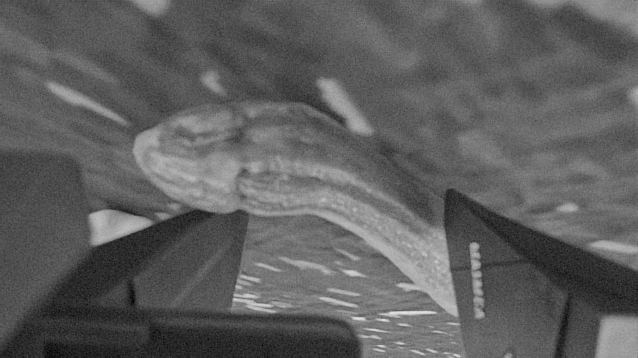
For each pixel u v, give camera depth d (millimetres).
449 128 128
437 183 153
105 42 109
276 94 121
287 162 99
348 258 216
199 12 100
